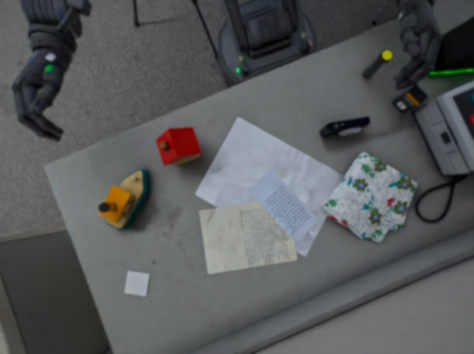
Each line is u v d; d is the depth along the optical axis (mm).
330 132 527
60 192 567
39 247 708
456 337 333
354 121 518
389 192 543
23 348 574
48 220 1416
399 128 575
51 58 426
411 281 477
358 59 585
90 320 776
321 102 579
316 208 564
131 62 1470
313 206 564
